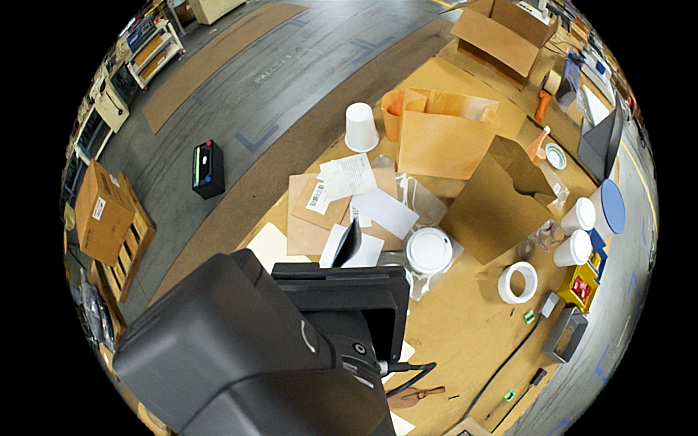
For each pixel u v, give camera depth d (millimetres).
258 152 1848
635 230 1384
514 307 606
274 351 50
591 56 858
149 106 2265
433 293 641
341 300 154
